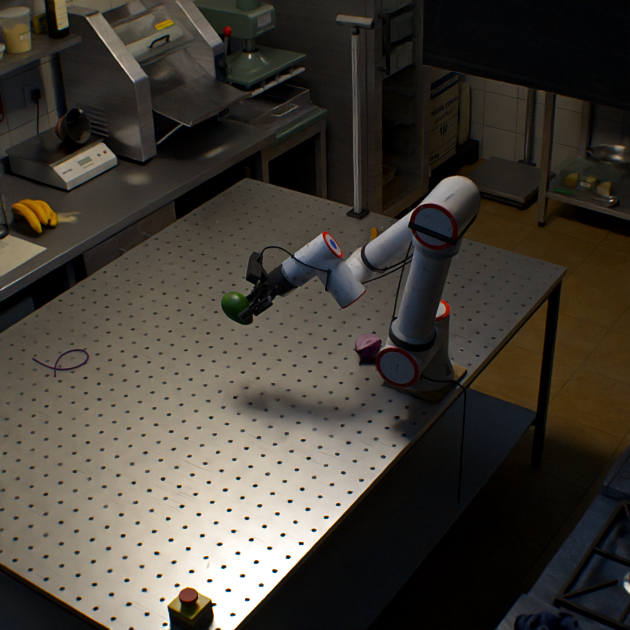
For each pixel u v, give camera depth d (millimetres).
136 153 4028
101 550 2437
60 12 3781
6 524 2513
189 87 4130
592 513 2411
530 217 5485
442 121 5596
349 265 2812
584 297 4825
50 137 4071
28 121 4118
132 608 2285
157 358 3085
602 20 1491
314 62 4877
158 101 4014
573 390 4245
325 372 3004
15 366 3070
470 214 2509
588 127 5531
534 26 1560
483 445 3630
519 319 3198
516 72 1614
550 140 5138
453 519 3333
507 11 1574
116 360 3083
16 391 2967
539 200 5321
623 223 5407
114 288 3421
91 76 3986
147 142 4012
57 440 2781
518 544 3540
